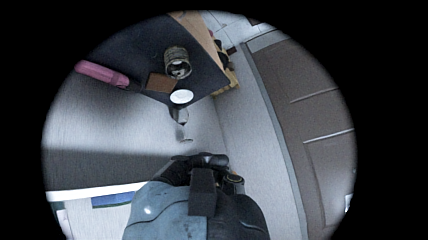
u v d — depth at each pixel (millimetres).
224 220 73
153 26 303
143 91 568
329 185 845
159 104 692
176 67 445
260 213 104
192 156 184
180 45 382
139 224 90
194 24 496
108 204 293
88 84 412
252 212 98
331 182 838
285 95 1032
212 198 68
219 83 609
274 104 1075
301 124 964
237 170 1224
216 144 1140
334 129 838
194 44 390
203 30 591
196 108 1021
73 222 293
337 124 825
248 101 1194
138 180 487
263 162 1107
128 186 302
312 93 918
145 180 510
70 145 337
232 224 76
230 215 79
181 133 779
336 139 830
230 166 1262
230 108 1286
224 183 183
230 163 1263
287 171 1006
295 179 964
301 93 962
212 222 71
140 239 83
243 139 1207
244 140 1202
